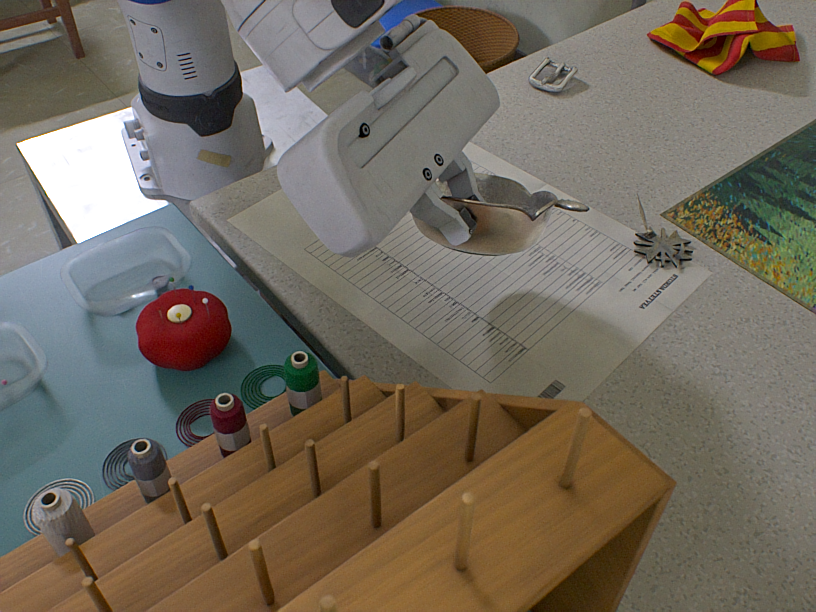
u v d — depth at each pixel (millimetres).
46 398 521
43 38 2414
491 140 778
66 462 488
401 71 534
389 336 601
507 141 777
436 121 529
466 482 275
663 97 834
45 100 2181
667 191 725
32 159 1064
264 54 489
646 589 467
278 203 708
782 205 711
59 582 374
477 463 327
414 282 641
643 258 663
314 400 466
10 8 2542
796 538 490
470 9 2058
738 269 655
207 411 514
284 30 469
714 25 870
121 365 541
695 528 494
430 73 544
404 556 256
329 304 623
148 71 906
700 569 476
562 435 289
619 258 663
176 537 346
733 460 528
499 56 2073
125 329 563
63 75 2271
